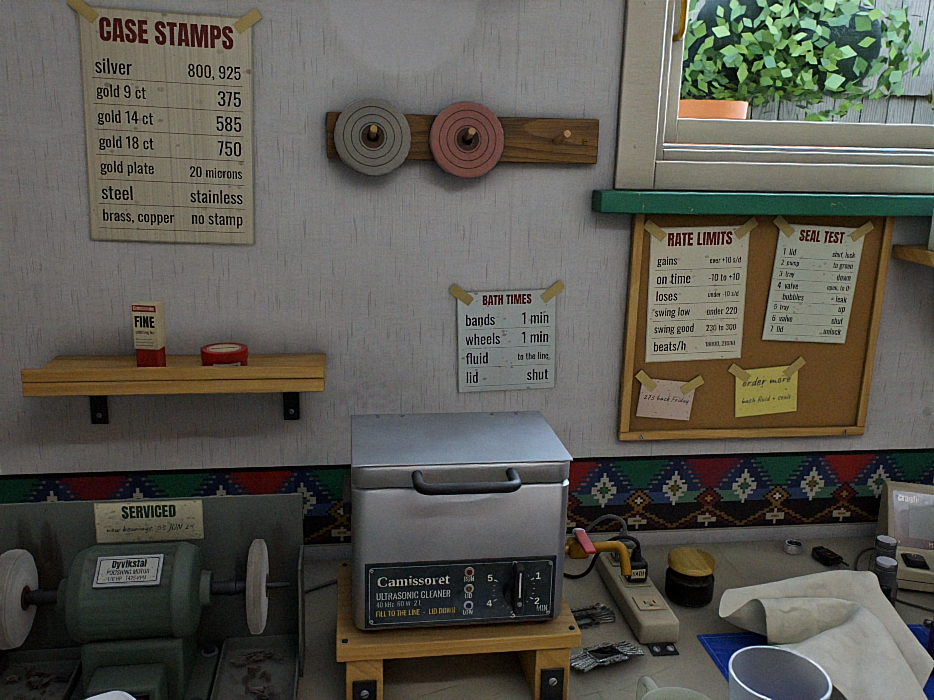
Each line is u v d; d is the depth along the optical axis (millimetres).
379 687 936
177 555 920
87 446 1196
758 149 1278
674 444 1322
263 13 1095
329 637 1086
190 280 1161
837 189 1247
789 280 1270
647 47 1160
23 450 1185
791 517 1382
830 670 942
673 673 1032
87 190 1116
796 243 1257
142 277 1152
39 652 1013
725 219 1236
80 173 1110
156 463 1215
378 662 929
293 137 1136
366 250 1185
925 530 1270
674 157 1218
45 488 1202
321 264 1181
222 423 1215
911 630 1136
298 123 1133
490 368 1247
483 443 952
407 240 1189
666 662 1053
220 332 1184
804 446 1354
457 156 1131
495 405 1266
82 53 1074
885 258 1279
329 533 1278
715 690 1003
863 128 1301
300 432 1234
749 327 1282
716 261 1248
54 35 1068
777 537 1387
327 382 1222
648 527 1350
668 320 1259
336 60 1120
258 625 920
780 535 1387
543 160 1171
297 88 1122
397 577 914
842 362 1317
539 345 1250
